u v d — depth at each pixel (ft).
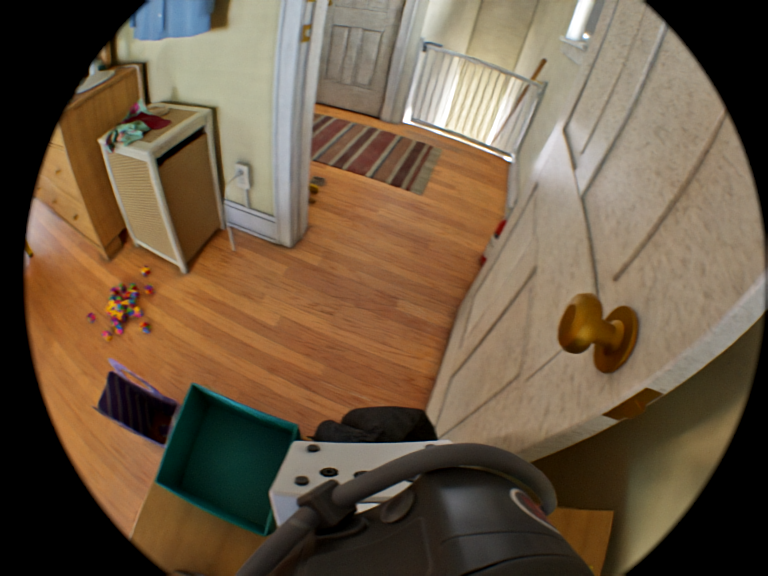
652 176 0.834
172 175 3.163
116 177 3.126
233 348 3.645
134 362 3.126
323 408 3.458
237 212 4.611
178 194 3.413
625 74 1.125
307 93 3.197
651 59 0.855
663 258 0.684
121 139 2.577
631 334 0.714
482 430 1.603
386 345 4.122
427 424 1.090
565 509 0.948
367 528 0.245
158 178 2.917
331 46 6.855
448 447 0.277
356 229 5.299
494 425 1.478
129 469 2.306
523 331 1.709
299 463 0.433
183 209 3.624
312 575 0.185
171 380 3.165
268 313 4.054
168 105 3.190
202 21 2.160
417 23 5.937
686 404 0.936
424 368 4.018
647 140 0.894
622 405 0.681
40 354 2.527
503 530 0.178
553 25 6.787
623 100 1.135
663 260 0.681
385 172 6.460
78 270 3.583
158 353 3.311
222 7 2.340
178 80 3.164
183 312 3.752
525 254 2.325
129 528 1.833
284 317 4.070
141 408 2.586
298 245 4.858
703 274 0.498
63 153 2.329
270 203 4.347
